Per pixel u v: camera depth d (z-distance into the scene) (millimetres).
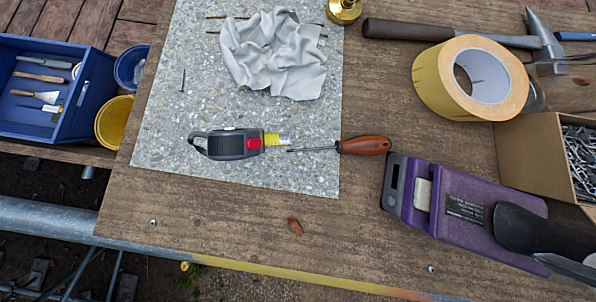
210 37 348
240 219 278
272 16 302
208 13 360
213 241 271
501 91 290
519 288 262
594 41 359
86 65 879
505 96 279
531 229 184
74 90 840
